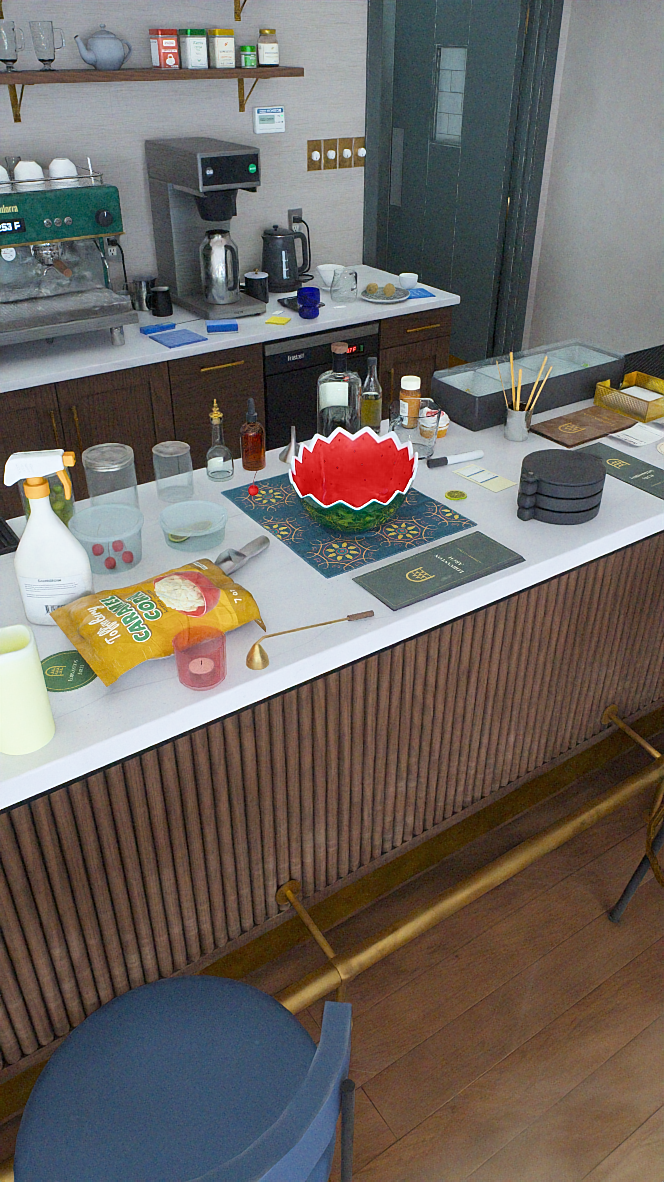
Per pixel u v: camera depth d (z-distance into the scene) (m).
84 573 1.273
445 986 1.977
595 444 1.883
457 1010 1.929
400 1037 1.876
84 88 2.989
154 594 1.254
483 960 2.032
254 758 1.653
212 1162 0.975
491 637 1.921
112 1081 1.049
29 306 2.863
